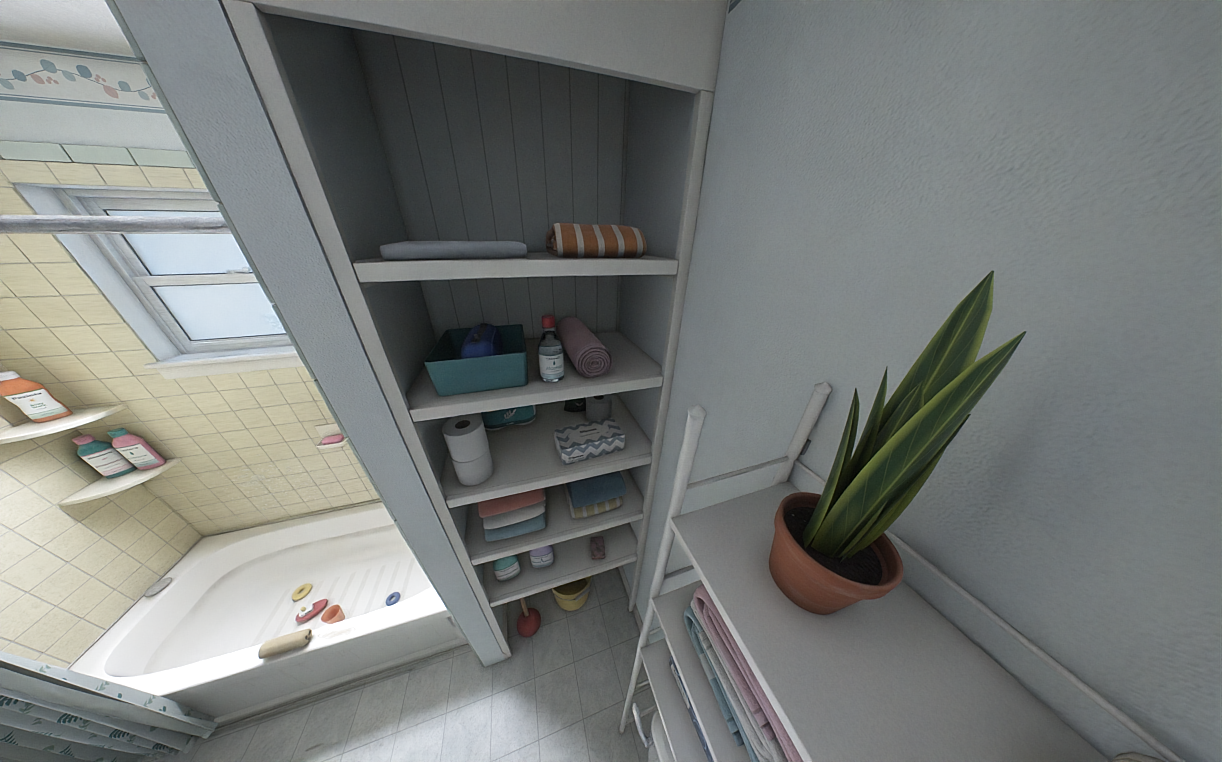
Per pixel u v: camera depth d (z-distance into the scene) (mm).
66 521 1018
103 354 999
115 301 960
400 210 783
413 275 497
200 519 1400
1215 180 149
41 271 860
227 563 1417
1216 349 155
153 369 1066
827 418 392
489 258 570
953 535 277
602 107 814
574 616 1516
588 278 1047
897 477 206
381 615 1164
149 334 1044
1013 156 214
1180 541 171
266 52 331
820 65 335
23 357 935
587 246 606
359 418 581
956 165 243
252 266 419
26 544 927
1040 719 219
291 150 377
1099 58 175
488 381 685
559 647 1393
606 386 750
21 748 743
